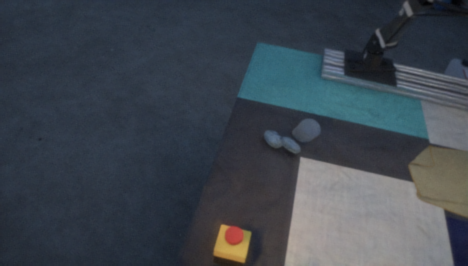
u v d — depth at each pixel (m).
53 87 2.621
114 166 2.157
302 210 0.998
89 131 2.340
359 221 0.987
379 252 0.923
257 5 3.832
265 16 3.668
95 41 3.094
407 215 1.013
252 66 1.468
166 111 2.537
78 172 2.102
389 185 1.086
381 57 1.400
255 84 1.385
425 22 3.945
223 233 0.865
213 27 3.419
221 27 3.431
